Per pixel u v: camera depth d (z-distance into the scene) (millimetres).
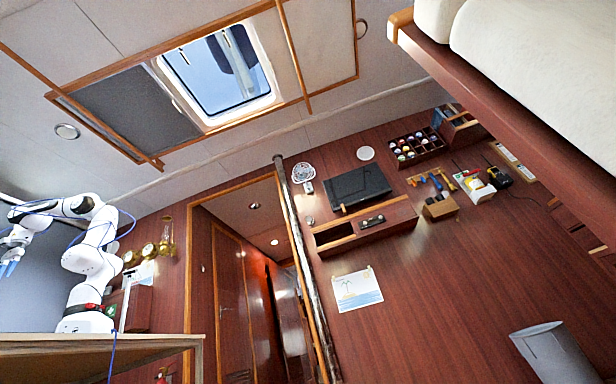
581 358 1050
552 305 1353
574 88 213
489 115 302
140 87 1514
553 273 1425
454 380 1291
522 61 248
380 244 1748
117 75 1401
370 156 2155
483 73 313
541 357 1096
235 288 2673
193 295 1962
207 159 2110
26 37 1186
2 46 1119
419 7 369
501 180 1717
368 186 1912
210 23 1333
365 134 2310
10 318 1297
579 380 1014
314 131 2204
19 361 843
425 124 2202
